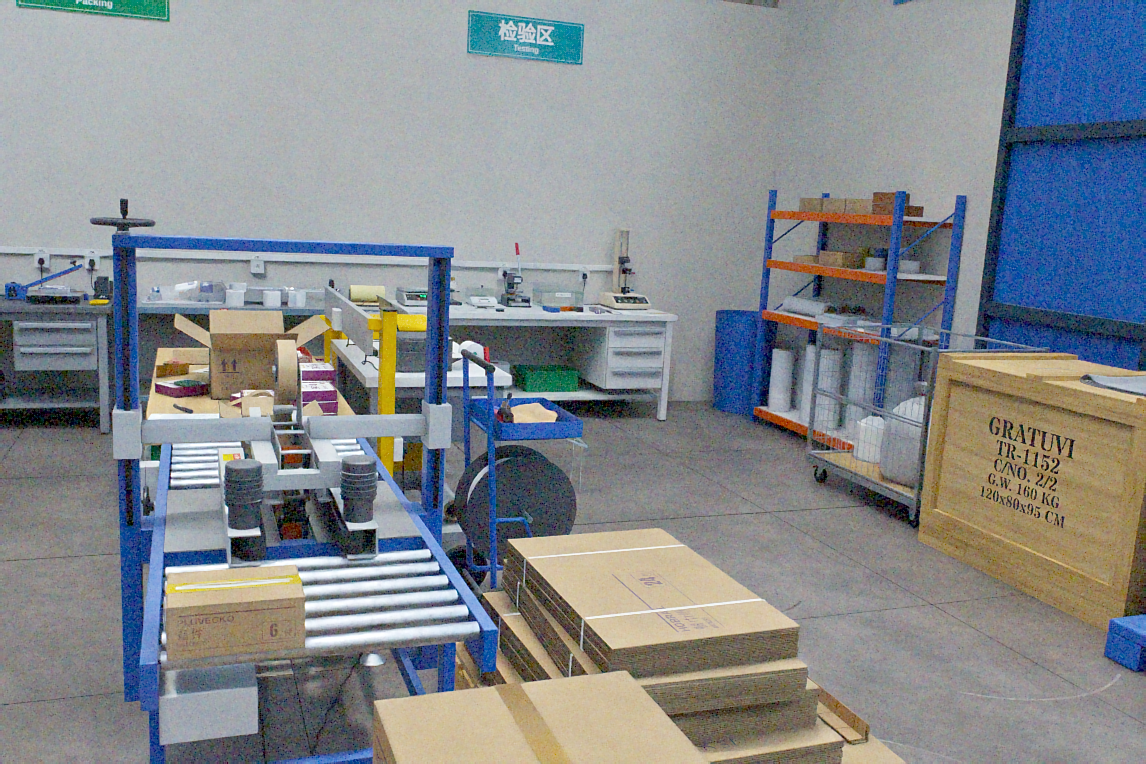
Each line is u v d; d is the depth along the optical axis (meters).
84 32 6.427
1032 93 5.693
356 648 1.980
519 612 2.971
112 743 2.826
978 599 4.283
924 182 6.637
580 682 1.892
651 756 1.649
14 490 5.050
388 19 7.058
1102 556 4.033
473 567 3.968
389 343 3.693
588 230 7.860
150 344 6.902
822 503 5.606
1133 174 5.069
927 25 6.590
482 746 1.652
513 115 7.490
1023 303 5.777
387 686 3.246
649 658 2.411
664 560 2.977
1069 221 5.451
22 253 6.531
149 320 6.872
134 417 2.491
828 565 4.607
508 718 1.746
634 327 7.341
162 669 1.858
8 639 3.424
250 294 6.645
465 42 7.271
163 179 6.743
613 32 7.641
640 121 7.846
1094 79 5.303
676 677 2.424
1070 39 5.444
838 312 7.111
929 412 5.049
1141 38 5.036
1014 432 4.461
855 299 7.341
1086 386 4.207
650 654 2.407
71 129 6.501
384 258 7.326
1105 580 4.021
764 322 7.587
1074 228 5.436
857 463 5.865
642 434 7.082
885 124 7.002
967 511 4.737
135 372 2.503
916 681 3.483
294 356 2.717
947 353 4.869
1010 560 4.461
